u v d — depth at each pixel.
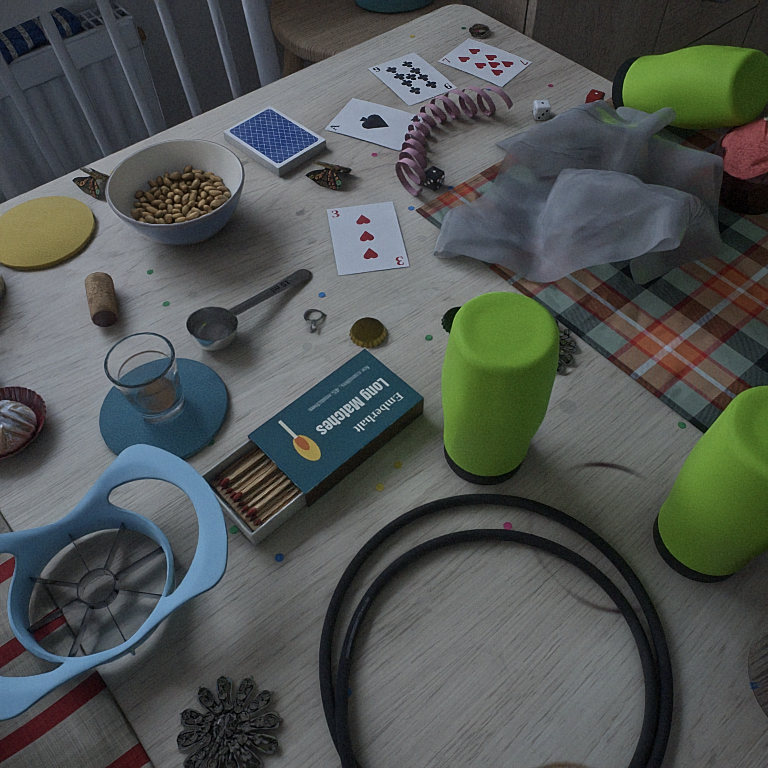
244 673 0.422
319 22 1.090
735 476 0.355
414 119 0.728
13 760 0.394
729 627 0.432
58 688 0.416
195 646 0.432
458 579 0.453
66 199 0.674
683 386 0.537
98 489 0.459
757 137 0.606
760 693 0.402
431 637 0.432
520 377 0.385
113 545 0.458
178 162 0.658
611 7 1.254
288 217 0.660
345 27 1.081
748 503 0.358
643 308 0.584
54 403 0.540
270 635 0.435
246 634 0.435
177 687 0.418
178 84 1.272
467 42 0.834
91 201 0.679
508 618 0.438
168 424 0.521
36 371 0.559
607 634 0.431
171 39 0.871
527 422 0.418
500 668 0.421
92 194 0.680
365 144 0.723
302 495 0.471
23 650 0.429
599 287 0.598
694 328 0.570
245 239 0.643
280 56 1.374
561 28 1.200
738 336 0.564
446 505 0.477
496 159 0.705
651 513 0.477
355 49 0.831
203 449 0.514
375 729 0.402
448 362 0.422
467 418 0.421
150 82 1.139
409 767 0.391
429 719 0.405
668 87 0.650
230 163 0.641
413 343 0.568
